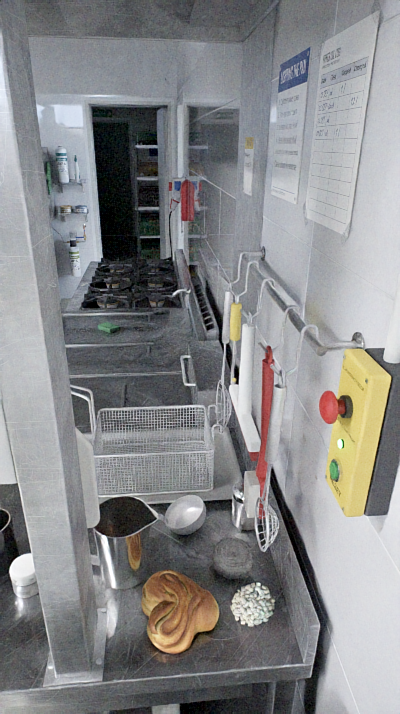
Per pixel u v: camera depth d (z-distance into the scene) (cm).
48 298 55.4
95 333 220.9
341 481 59.3
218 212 201.5
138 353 200.3
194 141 300.1
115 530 99.6
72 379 177.6
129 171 894.0
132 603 91.3
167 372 184.2
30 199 48.6
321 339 81.0
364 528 66.2
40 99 461.0
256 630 86.5
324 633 84.1
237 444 140.2
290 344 99.7
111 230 936.5
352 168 65.6
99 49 448.9
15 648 83.0
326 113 74.5
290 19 92.7
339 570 76.1
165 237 551.8
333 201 72.8
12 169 45.2
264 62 113.2
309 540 91.1
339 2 69.1
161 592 87.8
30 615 88.8
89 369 185.6
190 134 327.7
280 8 99.3
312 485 88.3
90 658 77.8
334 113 71.3
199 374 151.2
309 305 86.8
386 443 54.2
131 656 81.9
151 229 665.2
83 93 462.8
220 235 197.7
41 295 52.0
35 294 50.5
